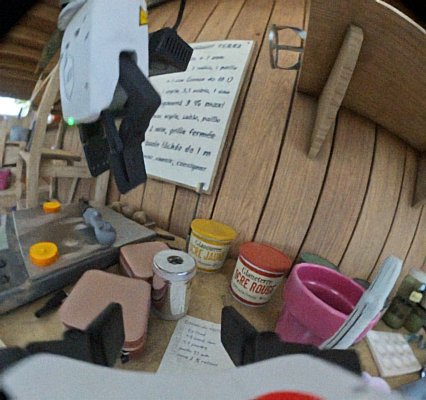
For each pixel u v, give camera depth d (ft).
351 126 1.033
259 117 1.295
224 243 1.093
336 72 0.561
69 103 0.228
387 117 0.742
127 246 0.866
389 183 0.974
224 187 1.488
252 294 0.864
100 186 1.799
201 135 1.407
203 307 0.798
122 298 0.498
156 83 1.479
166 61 0.328
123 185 0.398
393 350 0.395
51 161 1.137
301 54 1.025
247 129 1.346
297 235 1.342
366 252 1.133
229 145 1.424
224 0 1.027
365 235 1.125
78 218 0.964
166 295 0.591
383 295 0.188
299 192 1.290
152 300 0.641
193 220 1.224
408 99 0.402
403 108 0.512
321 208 1.245
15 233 0.453
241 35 1.150
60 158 1.271
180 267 0.616
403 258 0.964
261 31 1.069
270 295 0.893
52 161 1.122
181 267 0.618
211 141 1.387
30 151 0.750
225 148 1.435
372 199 1.065
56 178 2.783
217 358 0.503
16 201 1.714
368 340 0.564
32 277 0.336
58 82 0.684
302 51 0.692
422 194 0.727
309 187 1.257
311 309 0.422
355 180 1.106
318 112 1.015
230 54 1.179
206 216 1.584
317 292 0.725
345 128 1.059
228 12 1.088
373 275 1.116
